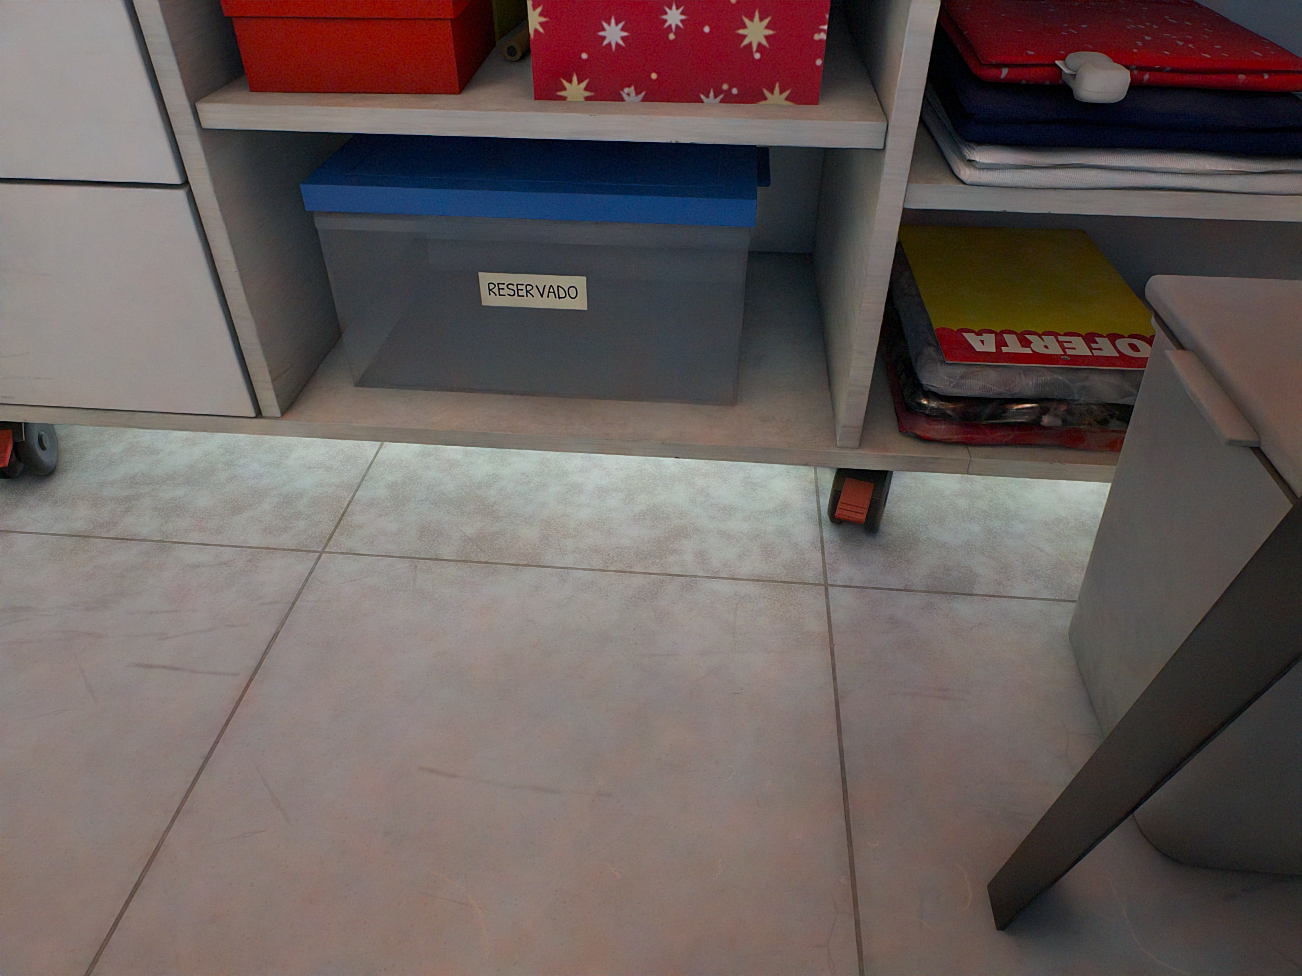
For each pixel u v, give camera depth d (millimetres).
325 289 862
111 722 665
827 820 603
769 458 762
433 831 596
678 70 621
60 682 694
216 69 659
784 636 732
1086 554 810
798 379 841
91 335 749
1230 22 692
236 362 752
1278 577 339
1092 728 661
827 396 817
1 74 622
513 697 683
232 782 625
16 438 851
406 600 764
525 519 847
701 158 757
